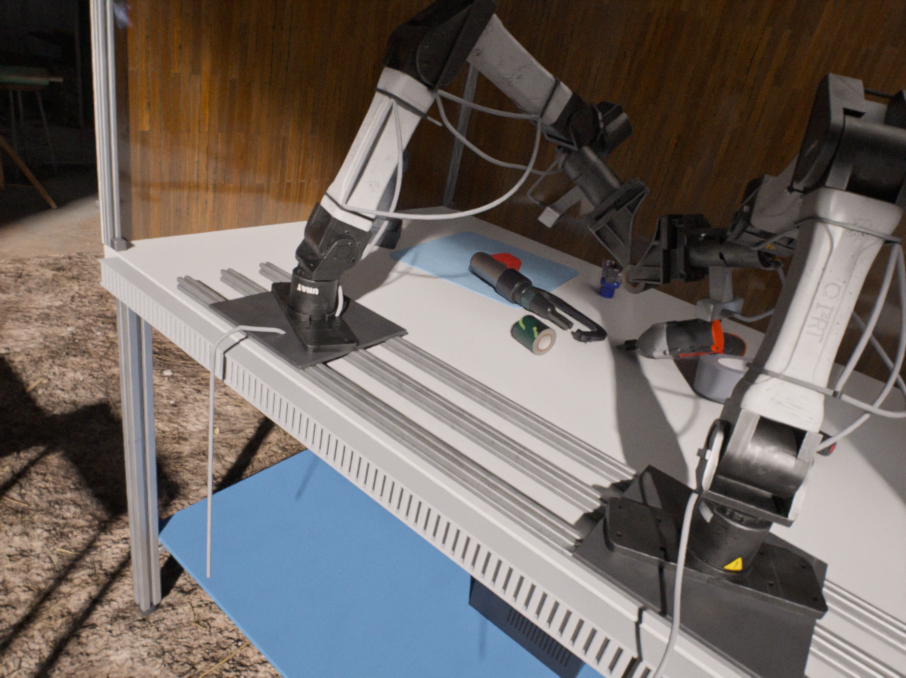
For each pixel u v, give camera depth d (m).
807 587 0.525
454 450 0.664
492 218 1.594
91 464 1.724
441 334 0.923
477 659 1.165
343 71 1.203
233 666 1.282
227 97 1.030
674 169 1.279
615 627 0.493
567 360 0.932
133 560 1.285
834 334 0.474
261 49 1.042
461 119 1.559
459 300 1.063
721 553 0.508
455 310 1.019
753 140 1.172
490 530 0.567
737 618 0.489
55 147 4.596
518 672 1.157
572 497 0.618
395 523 1.451
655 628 0.496
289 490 1.477
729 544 0.502
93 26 0.825
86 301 2.563
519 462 0.652
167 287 0.876
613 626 0.494
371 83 1.275
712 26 1.167
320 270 0.755
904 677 0.473
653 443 0.762
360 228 0.763
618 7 1.267
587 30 1.320
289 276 0.957
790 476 0.484
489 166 1.561
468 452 0.666
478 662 1.160
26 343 2.193
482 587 1.238
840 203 0.466
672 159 1.276
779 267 0.778
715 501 0.505
